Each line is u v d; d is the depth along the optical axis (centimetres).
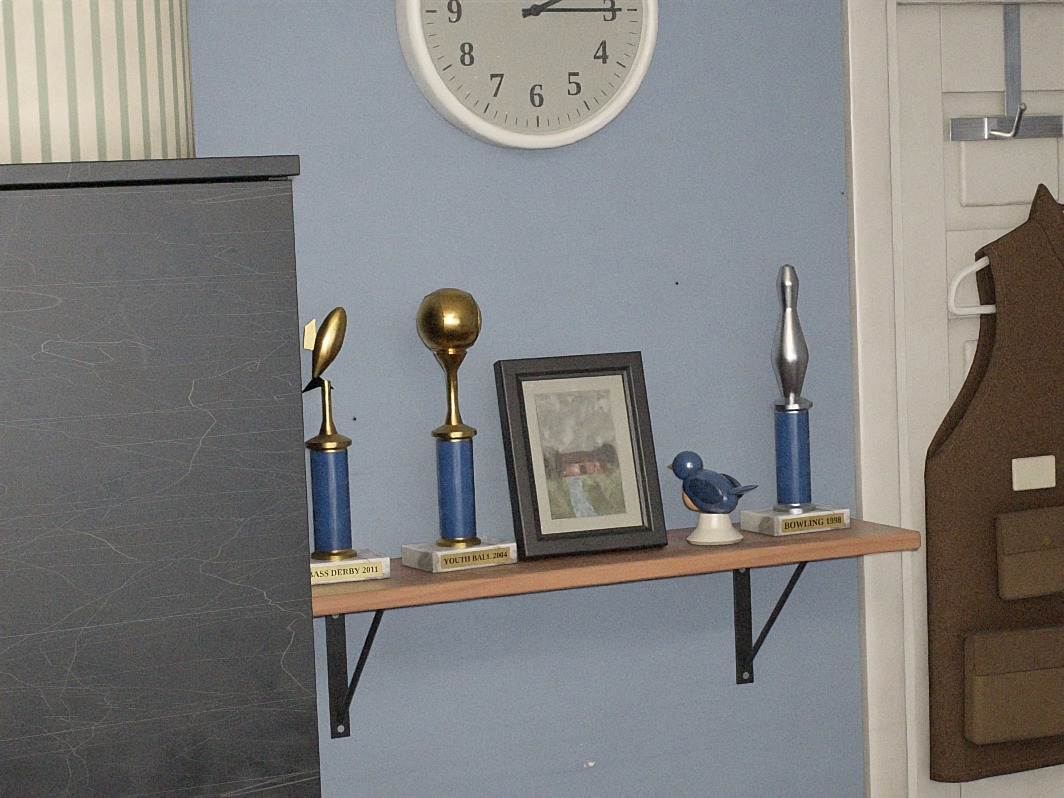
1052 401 305.7
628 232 276.8
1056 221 303.2
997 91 306.1
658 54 277.0
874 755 292.3
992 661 299.6
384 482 266.6
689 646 283.1
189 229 207.6
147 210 206.1
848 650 291.9
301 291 261.4
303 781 214.8
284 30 258.9
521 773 275.4
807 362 274.5
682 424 281.0
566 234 273.6
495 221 270.1
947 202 305.2
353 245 263.5
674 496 281.2
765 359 285.0
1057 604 308.8
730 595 284.9
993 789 312.0
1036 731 303.3
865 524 278.3
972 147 305.4
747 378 284.1
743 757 286.9
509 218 270.7
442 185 267.3
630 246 277.0
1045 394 305.1
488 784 273.8
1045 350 304.4
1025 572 303.1
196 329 208.4
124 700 207.8
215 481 209.9
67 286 203.7
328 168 261.8
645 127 276.8
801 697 289.7
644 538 264.2
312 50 260.3
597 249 275.3
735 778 286.7
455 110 262.9
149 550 207.9
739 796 287.0
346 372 264.0
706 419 282.3
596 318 275.8
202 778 211.0
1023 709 302.3
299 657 214.0
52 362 203.6
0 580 202.9
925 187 302.5
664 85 277.5
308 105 260.5
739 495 269.3
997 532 302.9
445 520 258.6
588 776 278.8
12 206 201.4
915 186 301.9
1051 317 304.3
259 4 257.6
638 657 280.5
